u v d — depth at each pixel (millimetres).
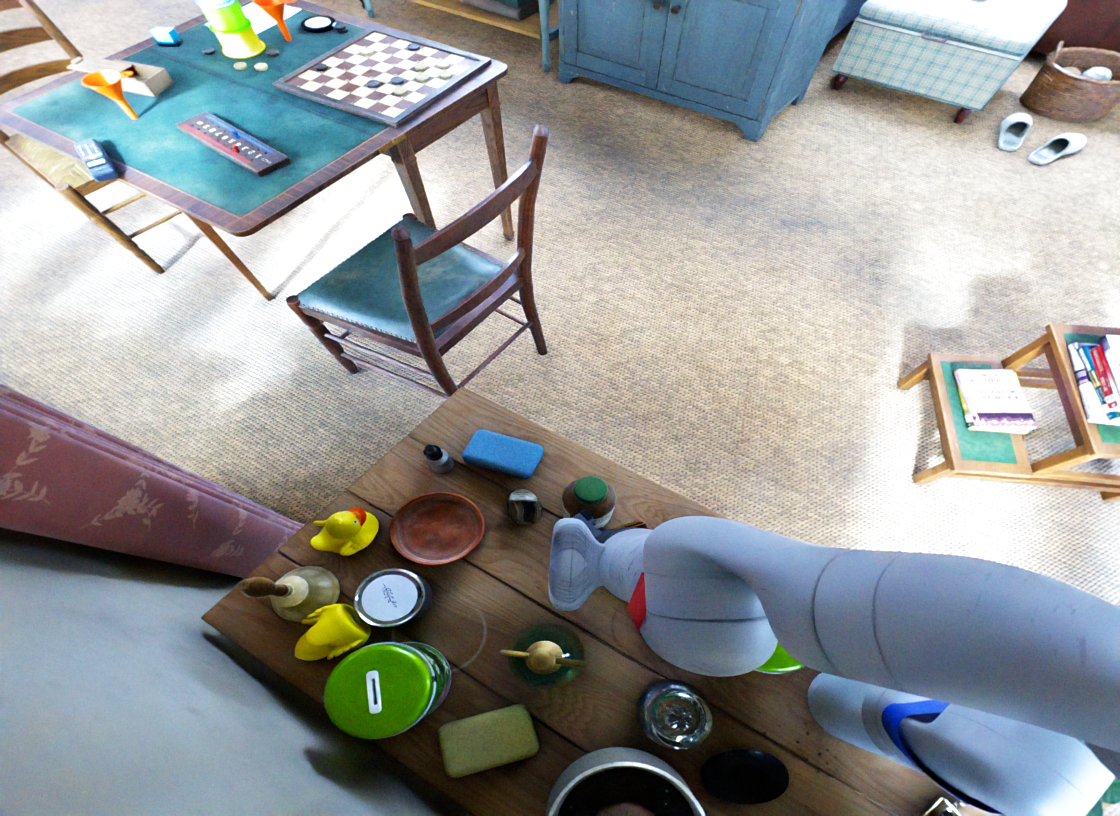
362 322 1395
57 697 454
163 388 1809
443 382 1473
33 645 505
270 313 1958
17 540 706
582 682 700
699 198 2224
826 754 660
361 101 1392
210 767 480
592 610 743
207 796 442
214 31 1452
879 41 2301
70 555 758
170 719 516
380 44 1521
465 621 738
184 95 1432
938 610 217
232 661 725
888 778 647
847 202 2203
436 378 1453
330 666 713
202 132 1328
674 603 322
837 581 254
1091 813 548
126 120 1383
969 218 2151
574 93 2586
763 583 280
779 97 2269
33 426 592
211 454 1689
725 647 307
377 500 823
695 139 2409
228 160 1301
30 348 1895
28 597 583
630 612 386
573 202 2221
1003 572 221
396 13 2963
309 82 1436
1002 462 1438
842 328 1896
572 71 2556
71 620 588
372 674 597
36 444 597
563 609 479
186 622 764
